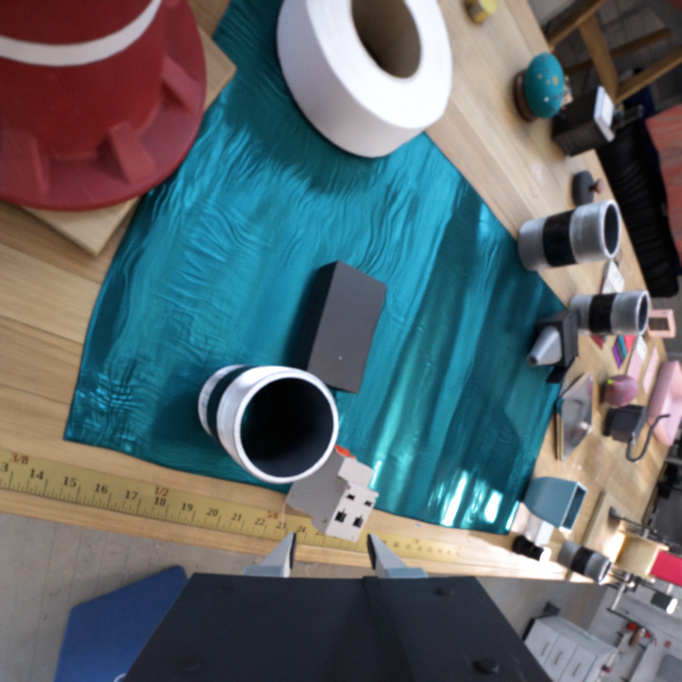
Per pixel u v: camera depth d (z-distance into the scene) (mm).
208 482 317
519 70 367
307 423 264
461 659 102
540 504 585
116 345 246
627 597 4835
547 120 417
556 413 610
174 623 116
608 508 917
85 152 182
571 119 399
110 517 278
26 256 200
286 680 94
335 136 269
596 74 1310
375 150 286
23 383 220
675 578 883
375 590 138
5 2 92
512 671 95
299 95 245
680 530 4485
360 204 313
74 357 234
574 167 475
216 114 230
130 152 189
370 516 432
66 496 255
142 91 168
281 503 363
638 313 509
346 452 351
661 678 4200
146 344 258
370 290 308
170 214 238
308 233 297
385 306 362
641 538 820
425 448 449
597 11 1096
